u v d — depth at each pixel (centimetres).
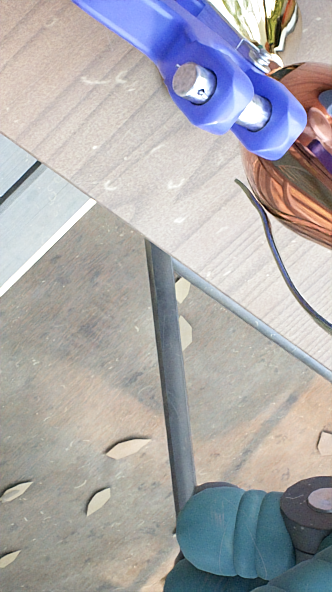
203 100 41.3
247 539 23.3
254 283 63.7
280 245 62.9
